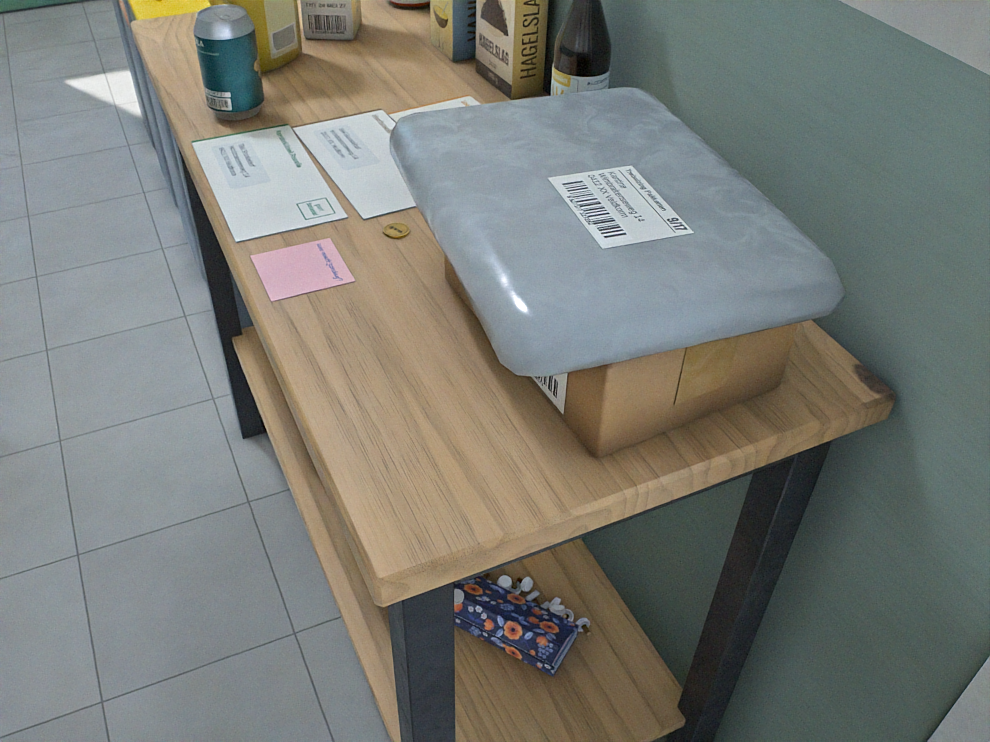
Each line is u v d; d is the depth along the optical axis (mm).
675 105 891
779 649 981
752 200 664
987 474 658
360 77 1131
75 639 1416
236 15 980
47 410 1802
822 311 610
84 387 1857
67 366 1904
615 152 713
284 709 1341
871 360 738
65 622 1438
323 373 709
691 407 664
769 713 1036
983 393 643
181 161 1362
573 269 590
